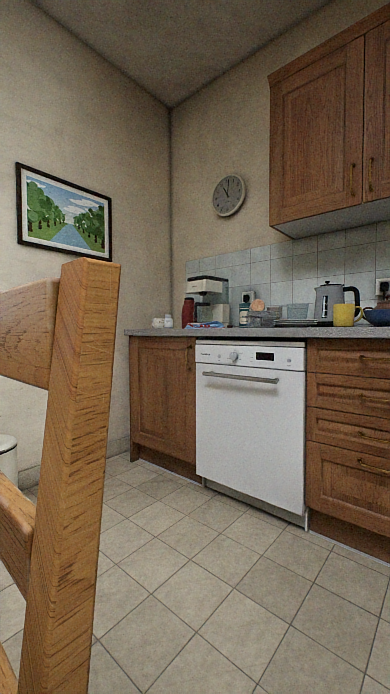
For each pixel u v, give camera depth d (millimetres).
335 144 1402
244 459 1464
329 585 1065
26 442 1726
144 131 2327
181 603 997
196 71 2160
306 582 1078
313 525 1332
